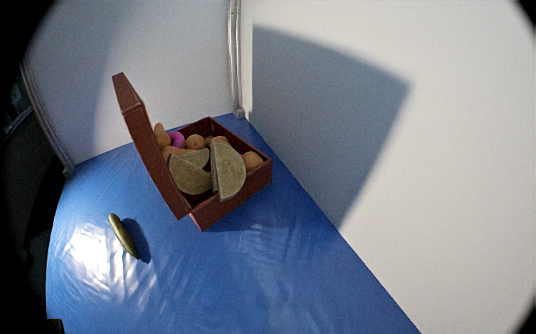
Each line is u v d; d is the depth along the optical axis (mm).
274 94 529
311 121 420
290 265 388
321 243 432
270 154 657
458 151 168
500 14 62
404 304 295
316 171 467
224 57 669
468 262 168
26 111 843
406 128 227
